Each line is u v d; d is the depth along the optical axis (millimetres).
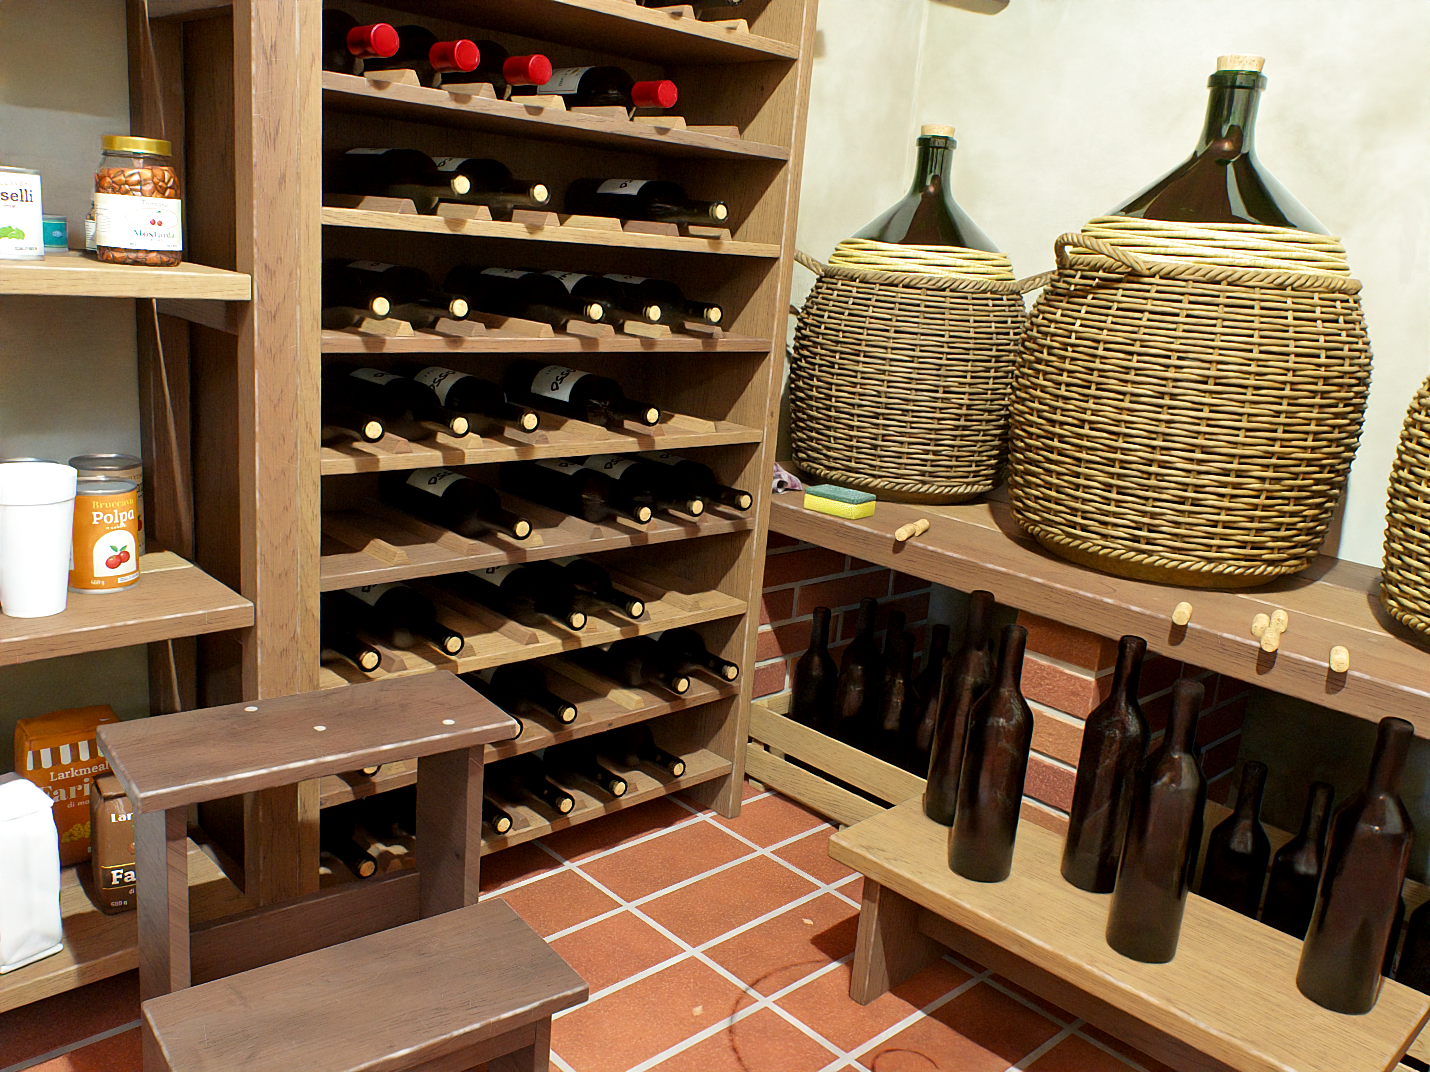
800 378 2005
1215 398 1486
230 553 1473
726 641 1923
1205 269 1485
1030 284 1957
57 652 1152
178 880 1080
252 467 1247
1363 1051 1165
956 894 1387
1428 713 1256
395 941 1205
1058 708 1619
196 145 1412
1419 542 1382
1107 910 1380
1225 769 1975
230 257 1378
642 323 1667
